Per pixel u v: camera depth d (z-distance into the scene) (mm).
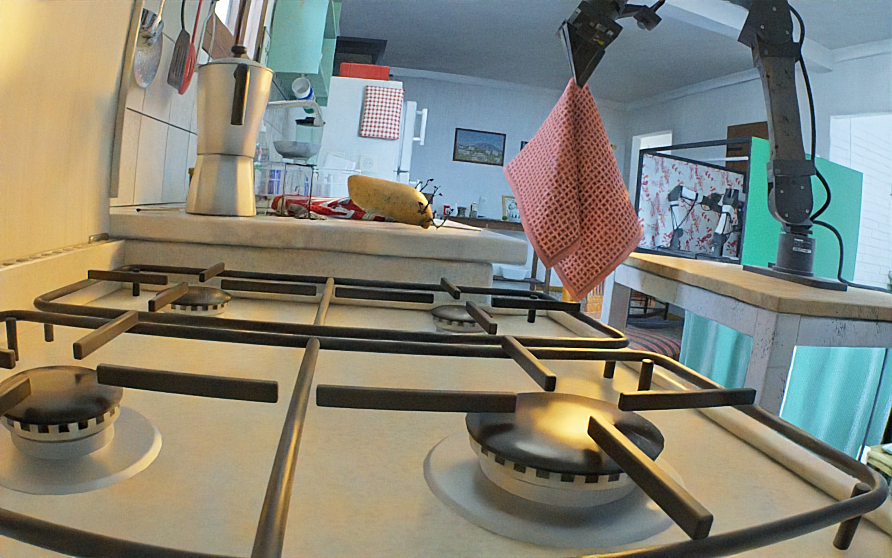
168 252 605
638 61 4867
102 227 544
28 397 182
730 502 228
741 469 264
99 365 206
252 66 632
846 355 1275
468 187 6707
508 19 4221
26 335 342
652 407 258
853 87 3144
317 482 226
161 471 207
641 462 179
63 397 191
